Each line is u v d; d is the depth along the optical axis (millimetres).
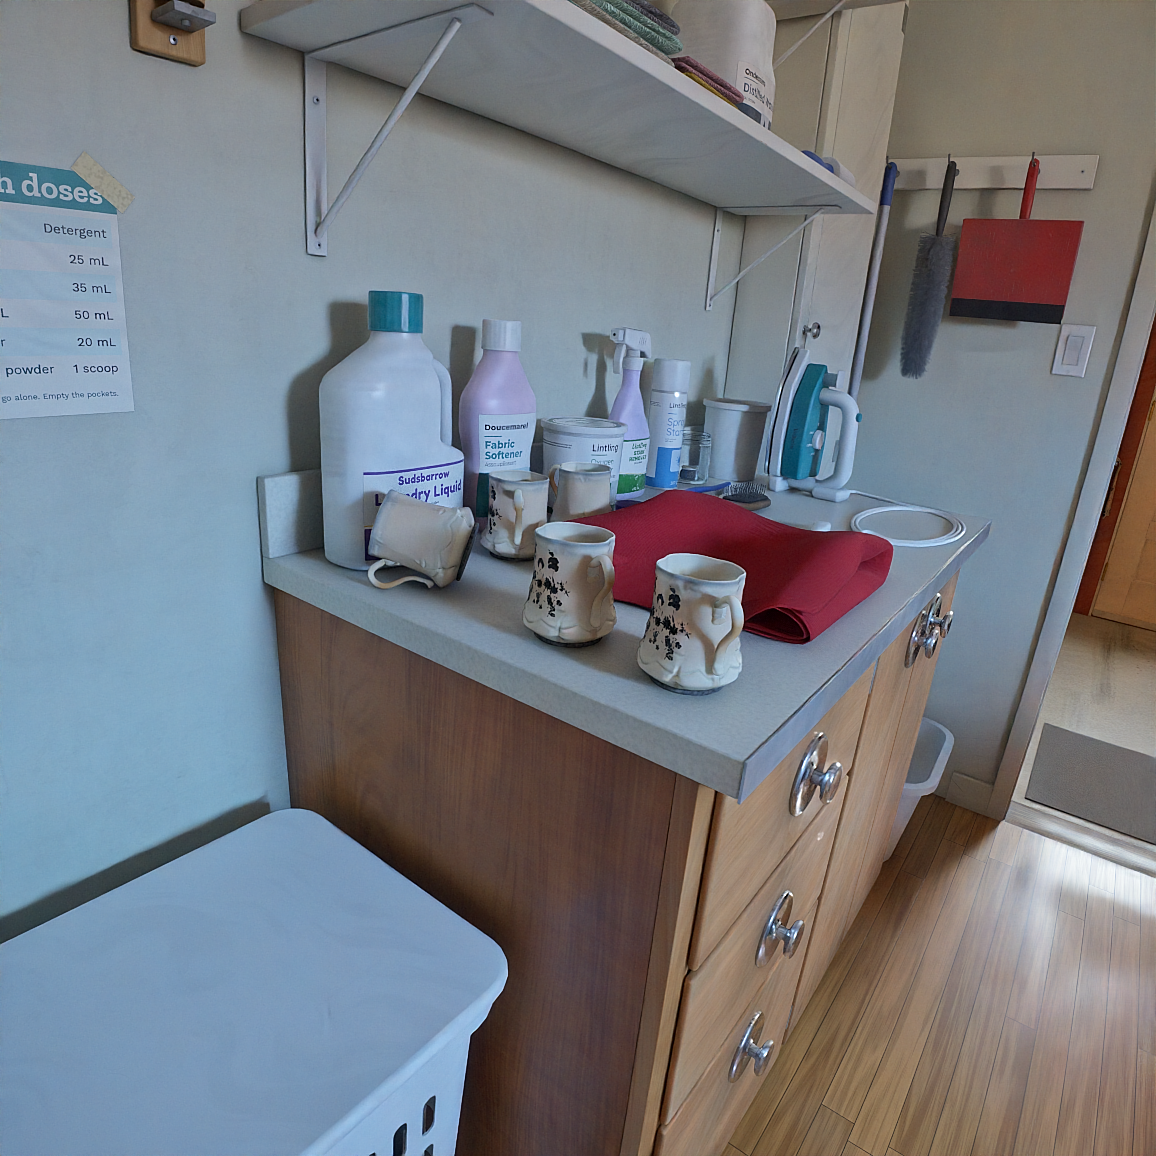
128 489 668
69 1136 462
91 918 643
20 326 565
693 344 1435
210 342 695
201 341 688
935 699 1971
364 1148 564
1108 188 1495
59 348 592
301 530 813
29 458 595
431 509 715
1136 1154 1068
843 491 1318
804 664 632
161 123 607
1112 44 1426
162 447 684
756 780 502
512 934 694
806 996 1156
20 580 613
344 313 805
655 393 1256
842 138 1406
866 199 1237
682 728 513
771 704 557
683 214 1292
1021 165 1569
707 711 539
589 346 1173
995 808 1921
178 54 588
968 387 1756
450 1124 676
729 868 600
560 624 613
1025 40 1517
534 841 642
